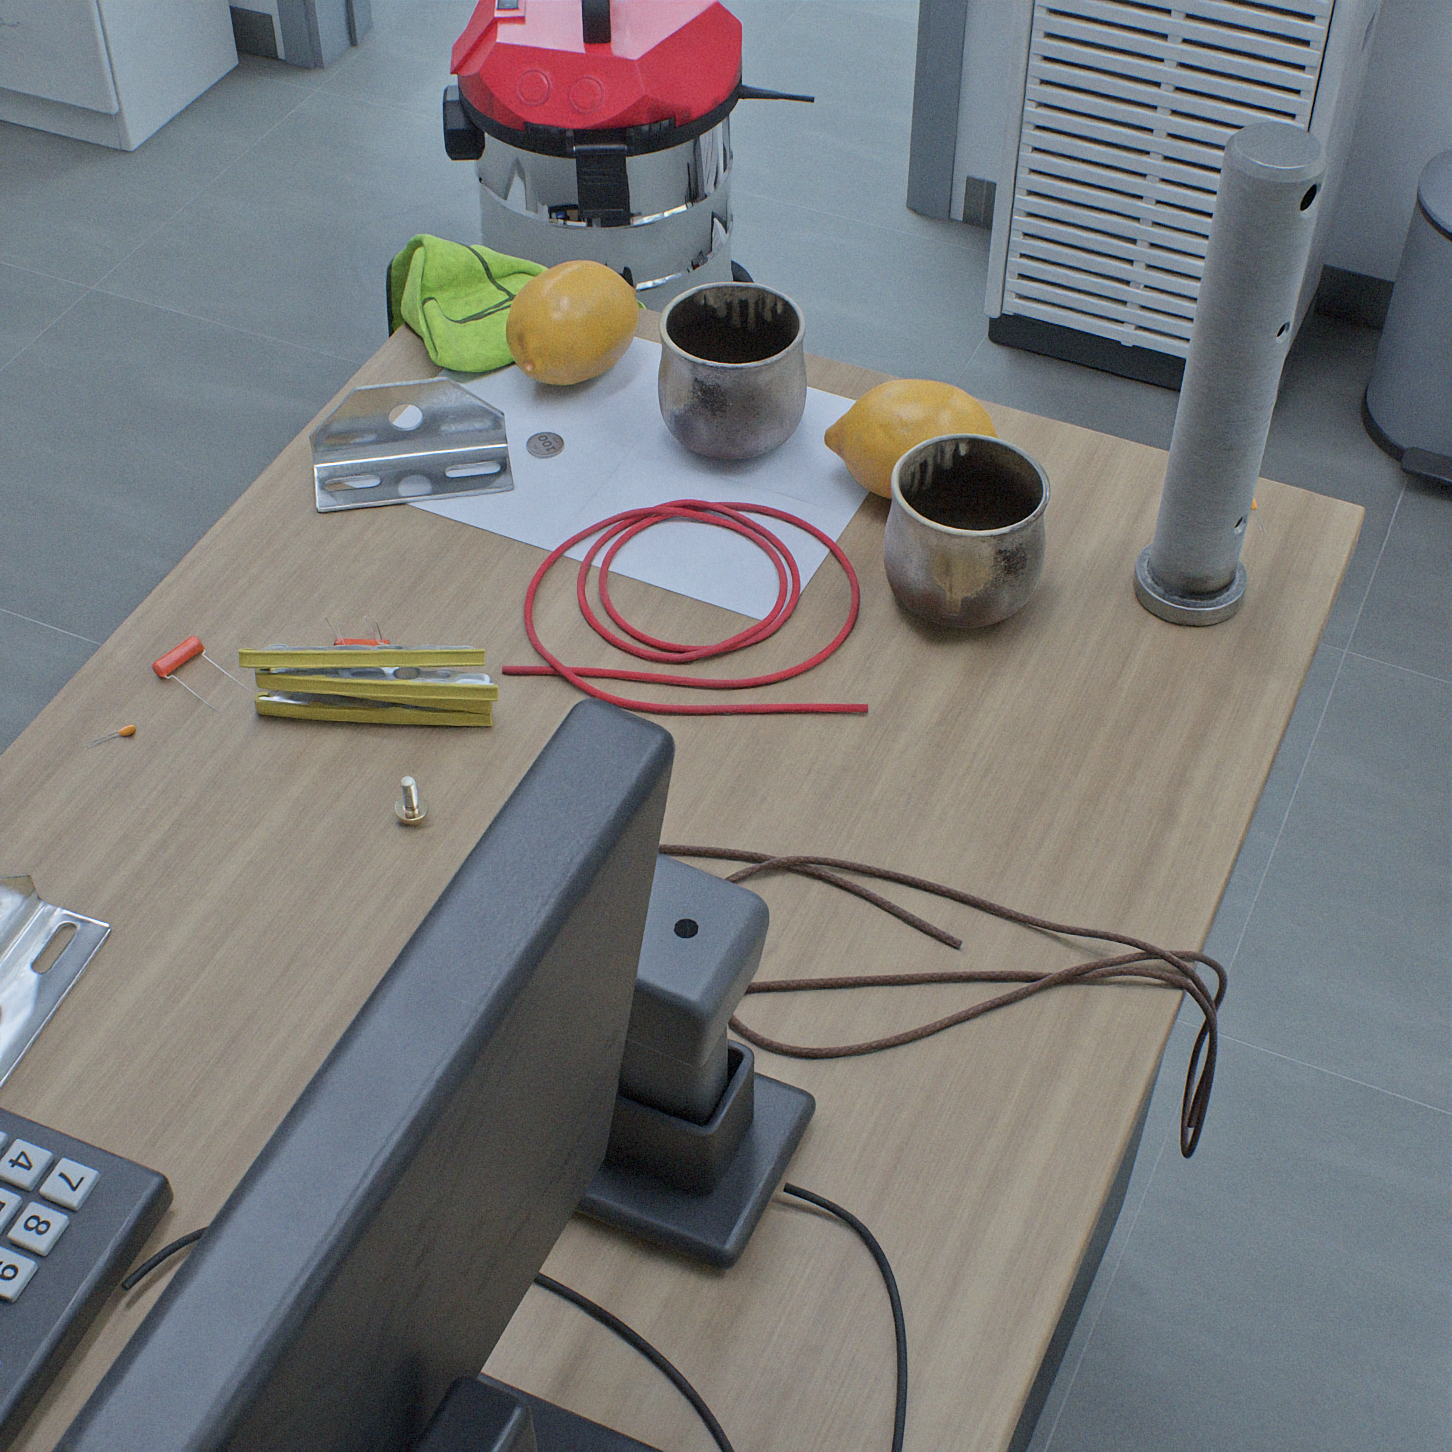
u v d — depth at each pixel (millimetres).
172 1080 1014
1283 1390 1878
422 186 3209
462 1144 603
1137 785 1143
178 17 3280
